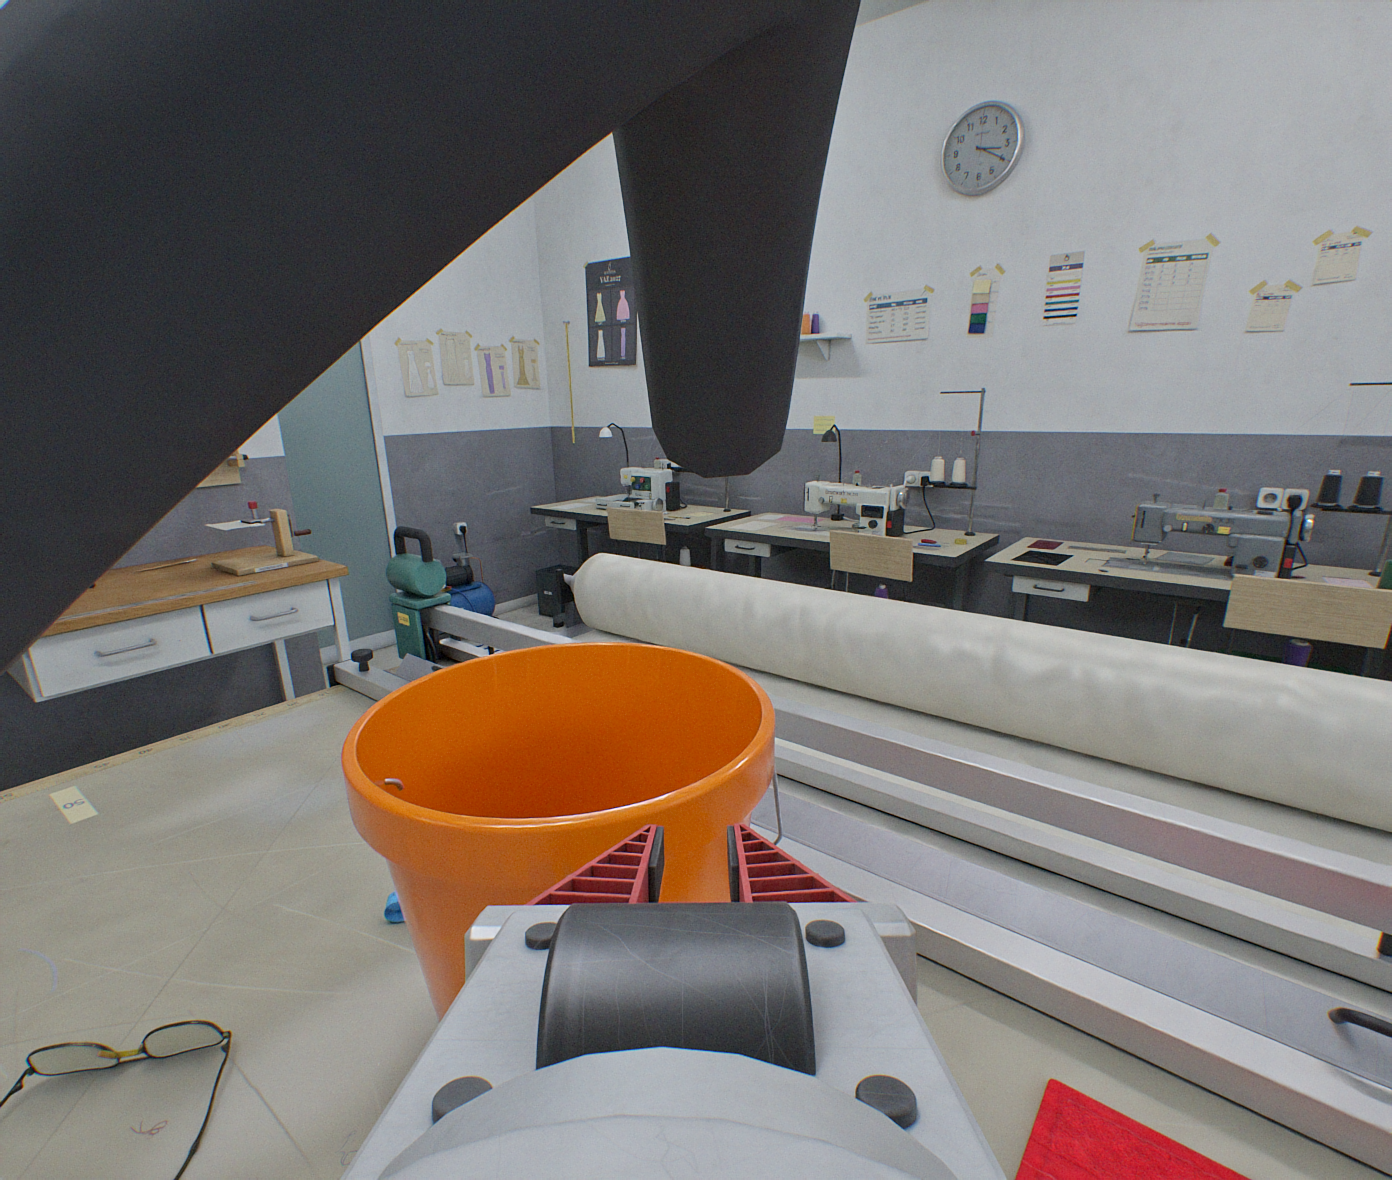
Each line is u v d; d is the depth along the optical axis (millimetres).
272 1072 518
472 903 359
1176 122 2470
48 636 1652
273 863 754
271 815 843
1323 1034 497
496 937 113
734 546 3380
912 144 3012
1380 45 2141
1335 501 2335
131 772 950
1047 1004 546
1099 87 2579
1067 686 889
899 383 3287
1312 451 2454
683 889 383
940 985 581
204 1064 525
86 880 734
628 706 576
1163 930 634
